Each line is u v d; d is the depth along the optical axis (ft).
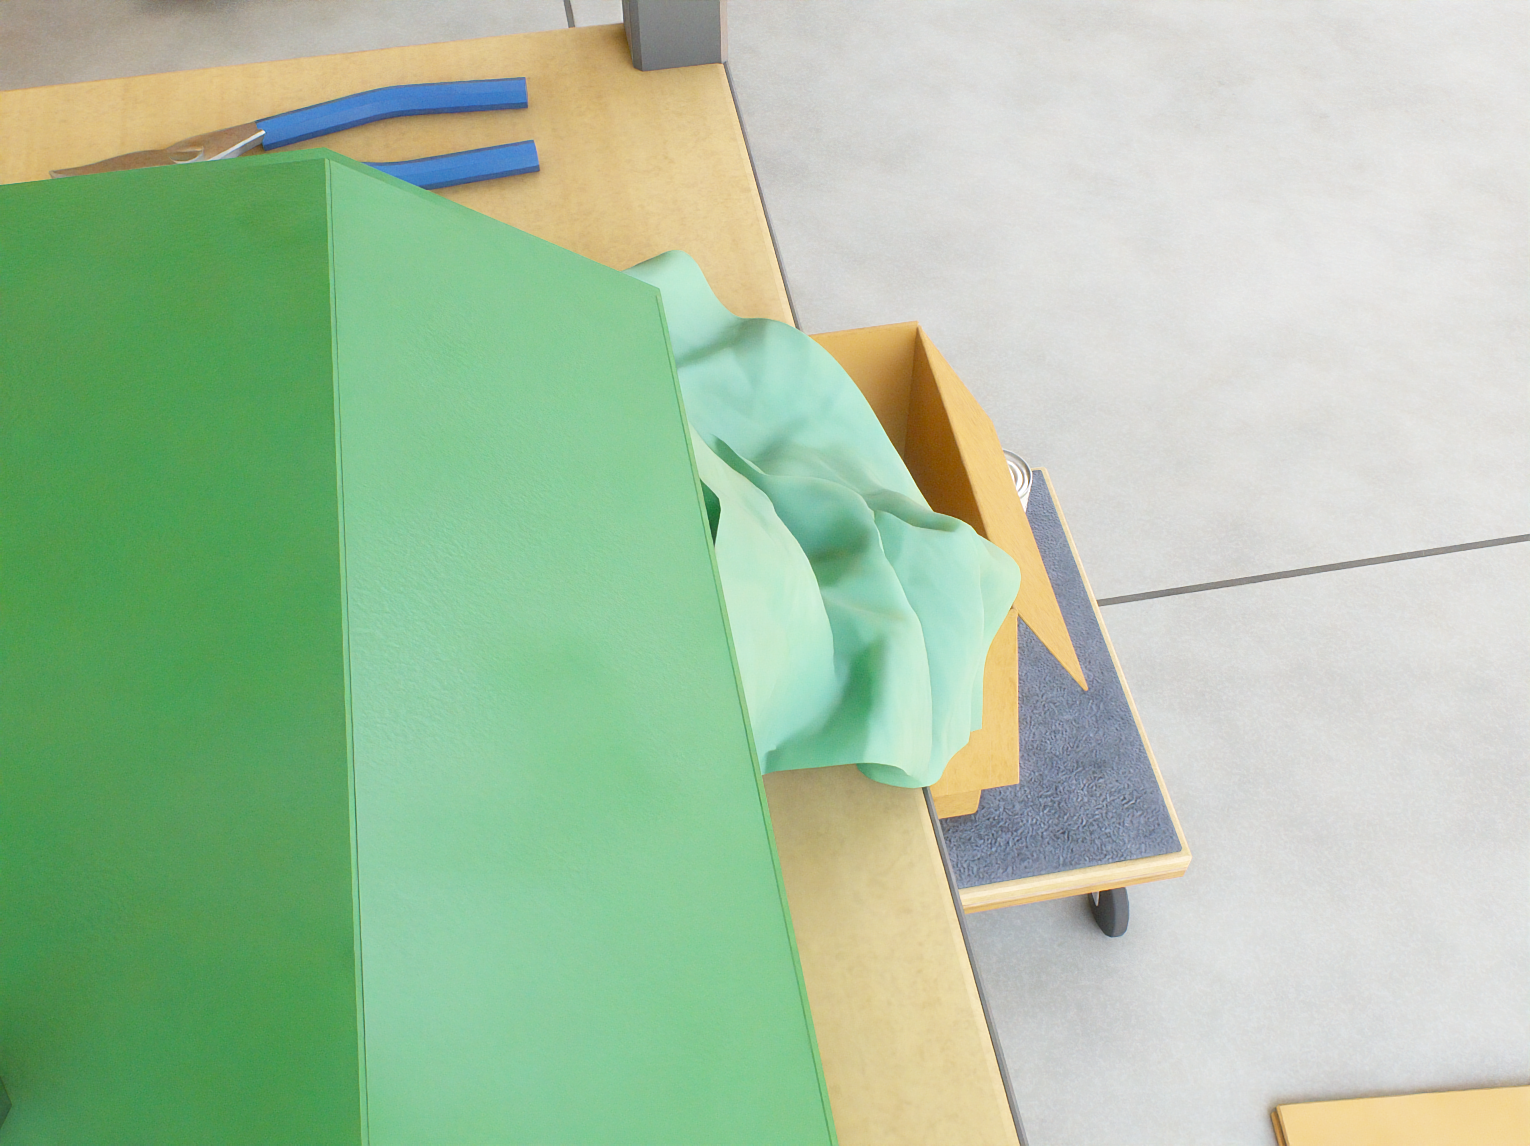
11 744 0.733
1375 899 5.130
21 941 0.677
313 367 0.871
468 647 0.813
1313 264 6.847
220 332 0.887
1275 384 6.440
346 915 0.684
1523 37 7.774
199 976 0.668
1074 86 7.559
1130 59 7.679
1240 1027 4.884
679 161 1.930
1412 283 6.778
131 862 0.698
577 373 1.002
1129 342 6.579
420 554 0.830
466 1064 0.675
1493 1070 4.805
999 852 4.721
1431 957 5.014
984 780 4.204
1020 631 5.181
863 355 4.648
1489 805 5.327
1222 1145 4.676
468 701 0.792
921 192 7.122
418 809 0.736
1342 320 6.650
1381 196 7.101
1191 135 7.348
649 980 0.760
